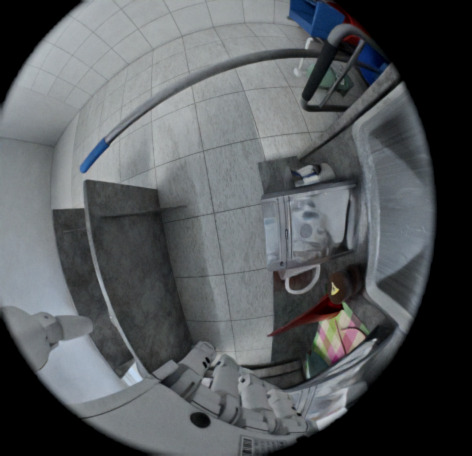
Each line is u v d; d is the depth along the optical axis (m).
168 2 0.198
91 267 0.433
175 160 0.496
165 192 0.509
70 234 0.364
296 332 0.396
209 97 0.458
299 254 0.206
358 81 0.252
